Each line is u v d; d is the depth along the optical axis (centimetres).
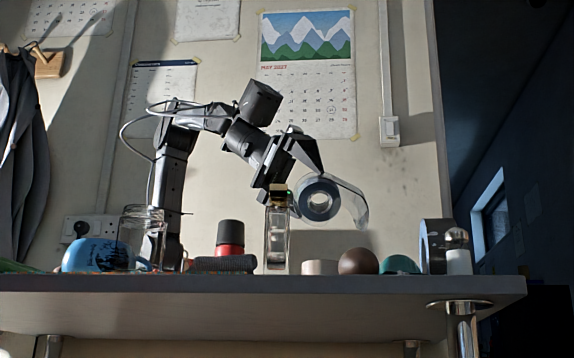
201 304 77.9
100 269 78.5
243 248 136.8
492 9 296.6
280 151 89.1
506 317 278.6
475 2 291.7
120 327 109.7
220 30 169.1
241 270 70.4
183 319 94.9
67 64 169.9
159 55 167.9
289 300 72.7
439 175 146.4
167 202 114.9
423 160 146.8
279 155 89.6
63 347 137.3
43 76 167.1
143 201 150.1
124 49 168.4
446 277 66.6
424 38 161.1
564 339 272.2
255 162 91.7
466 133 437.0
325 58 161.7
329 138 151.8
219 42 167.6
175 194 116.6
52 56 169.1
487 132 434.6
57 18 177.0
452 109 401.0
